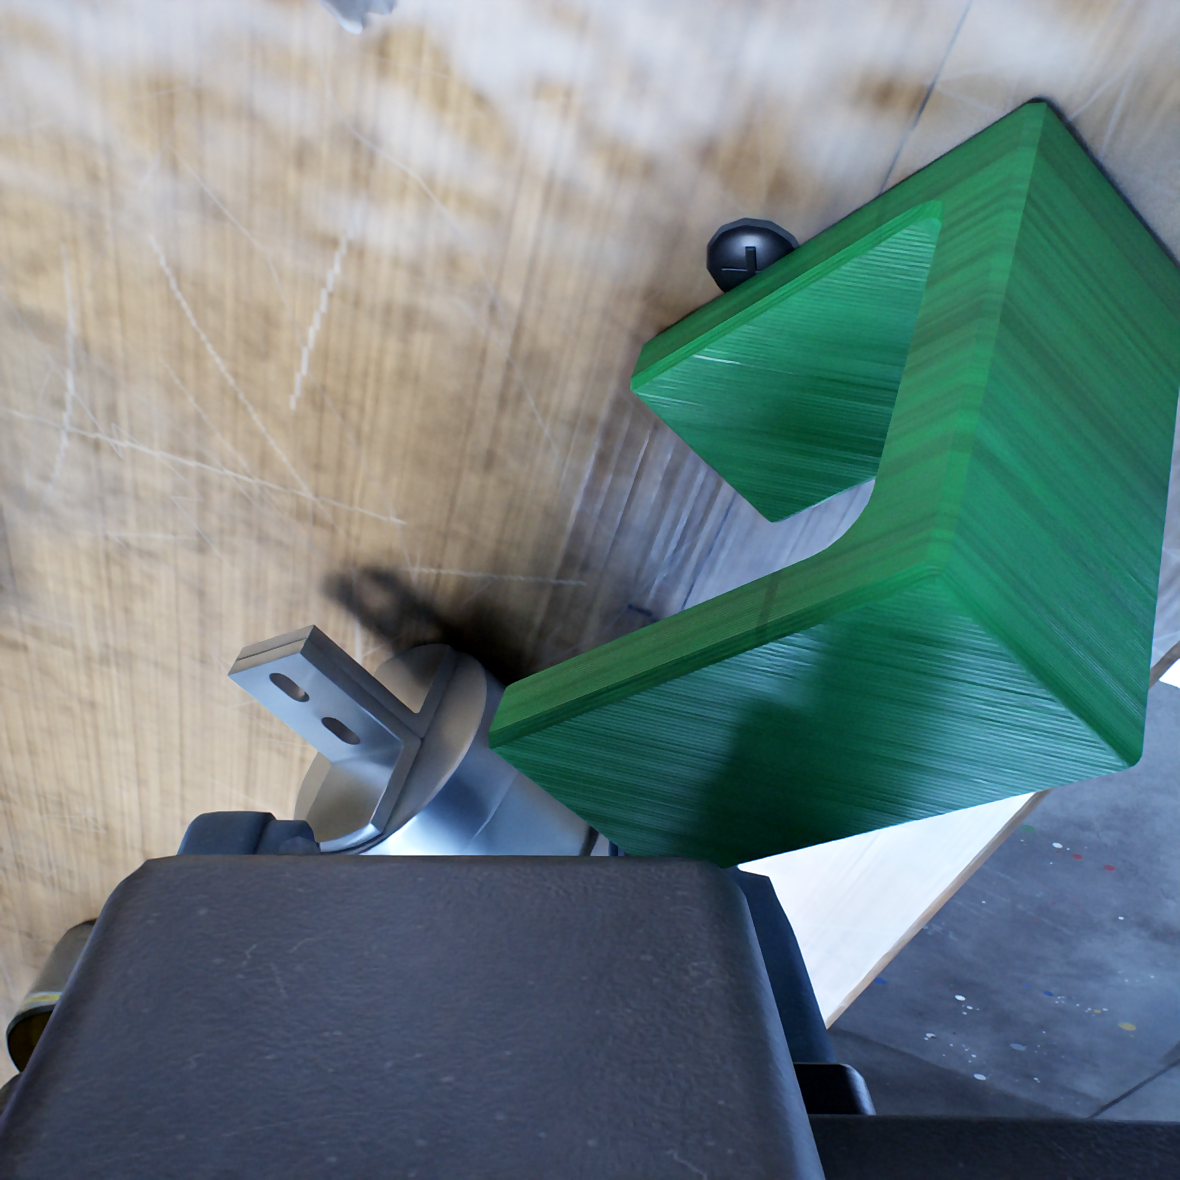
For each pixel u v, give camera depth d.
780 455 0.133
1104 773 0.091
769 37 0.111
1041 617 0.088
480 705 0.168
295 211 0.137
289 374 0.153
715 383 0.128
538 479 0.155
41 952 0.302
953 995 2.111
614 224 0.128
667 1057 0.063
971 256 0.100
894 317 0.118
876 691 0.092
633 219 0.127
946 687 0.089
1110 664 0.091
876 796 0.100
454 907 0.073
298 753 0.213
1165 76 0.106
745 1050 0.064
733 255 0.125
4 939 0.302
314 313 0.146
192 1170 0.056
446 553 0.168
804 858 0.196
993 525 0.087
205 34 0.125
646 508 0.153
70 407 0.168
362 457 0.160
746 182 0.121
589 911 0.073
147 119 0.134
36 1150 0.057
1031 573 0.088
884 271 0.115
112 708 0.218
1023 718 0.090
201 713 0.212
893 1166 0.090
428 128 0.126
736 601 0.095
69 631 0.205
